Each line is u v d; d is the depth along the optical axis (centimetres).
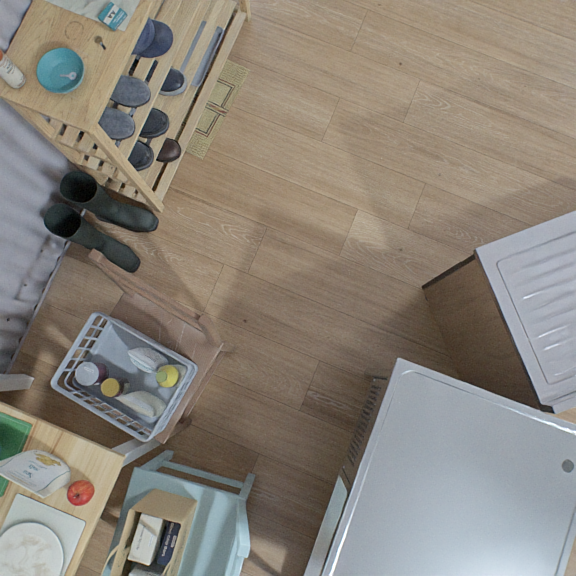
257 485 227.3
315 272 239.2
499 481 146.5
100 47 158.1
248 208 242.7
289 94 249.8
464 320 191.4
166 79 209.4
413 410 148.8
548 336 155.8
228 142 246.6
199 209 242.5
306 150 246.4
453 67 252.2
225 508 182.8
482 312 172.1
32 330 234.9
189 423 225.9
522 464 147.2
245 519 162.6
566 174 245.8
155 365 173.3
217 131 247.0
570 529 144.5
